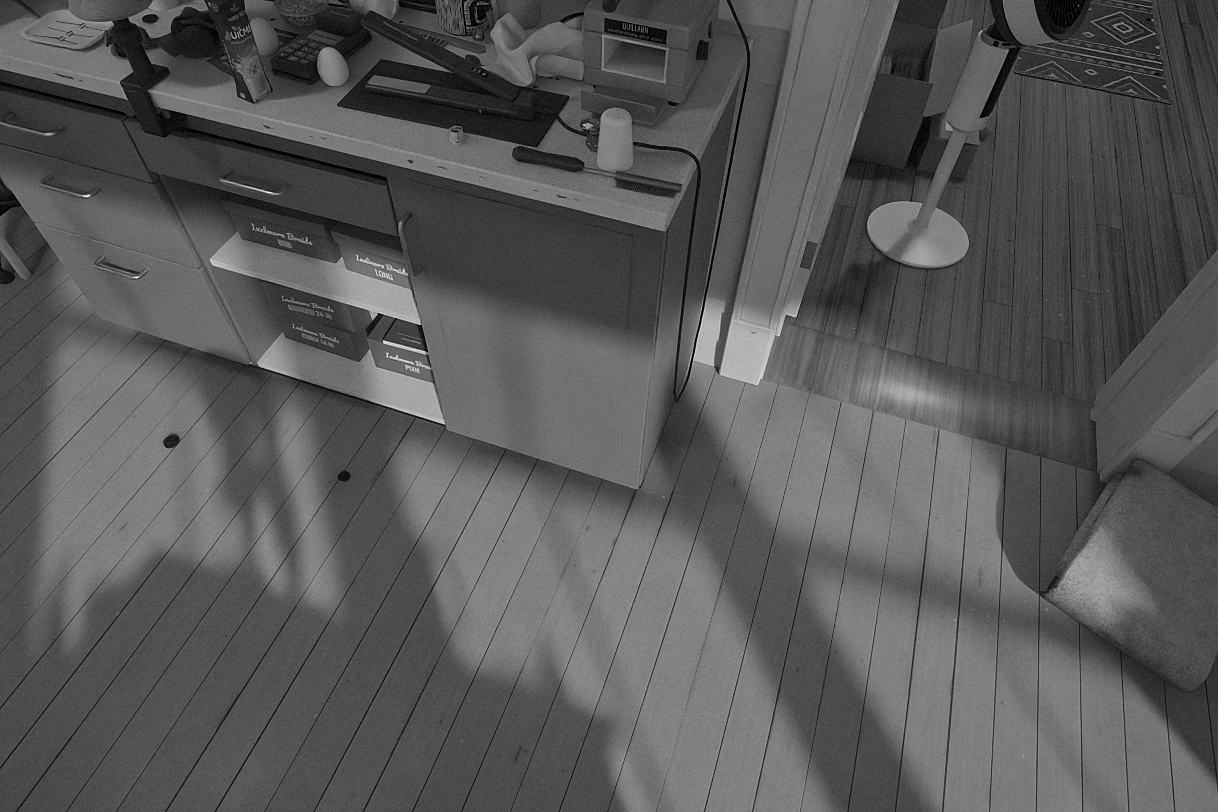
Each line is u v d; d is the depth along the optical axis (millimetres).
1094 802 1469
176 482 1842
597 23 1186
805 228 1867
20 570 1694
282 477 1859
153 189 1511
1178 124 2928
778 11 1366
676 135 1210
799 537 1801
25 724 1499
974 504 1869
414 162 1174
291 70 1254
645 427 1580
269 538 1760
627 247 1211
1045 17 1770
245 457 1891
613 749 1505
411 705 1545
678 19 1160
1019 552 1793
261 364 1939
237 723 1513
